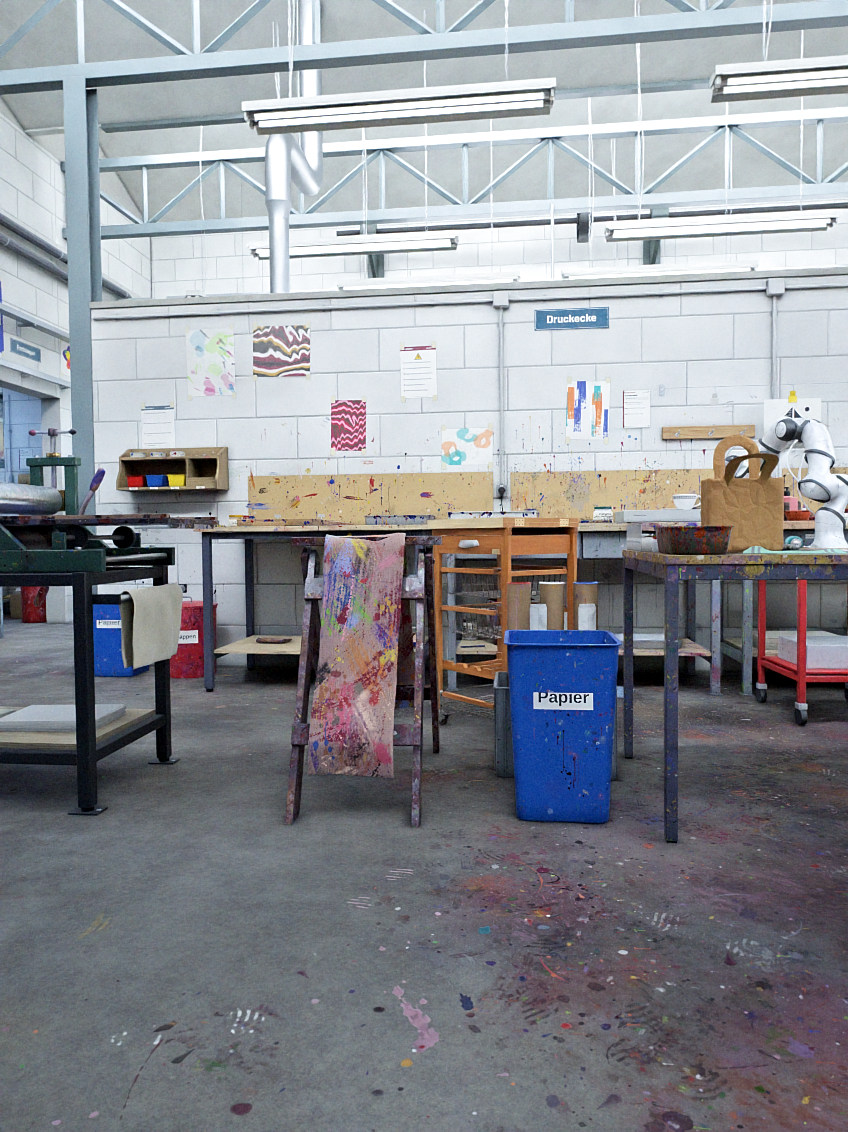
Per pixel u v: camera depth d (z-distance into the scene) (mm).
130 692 4028
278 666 4718
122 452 4781
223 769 2678
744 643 3803
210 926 1599
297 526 3900
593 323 4421
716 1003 1321
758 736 3046
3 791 2467
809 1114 1068
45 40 5944
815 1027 1255
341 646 2363
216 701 3788
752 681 4169
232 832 2107
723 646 4177
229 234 8928
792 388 4313
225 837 2072
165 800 2368
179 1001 1341
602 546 3868
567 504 4474
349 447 4613
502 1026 1265
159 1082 1142
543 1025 1267
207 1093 1119
